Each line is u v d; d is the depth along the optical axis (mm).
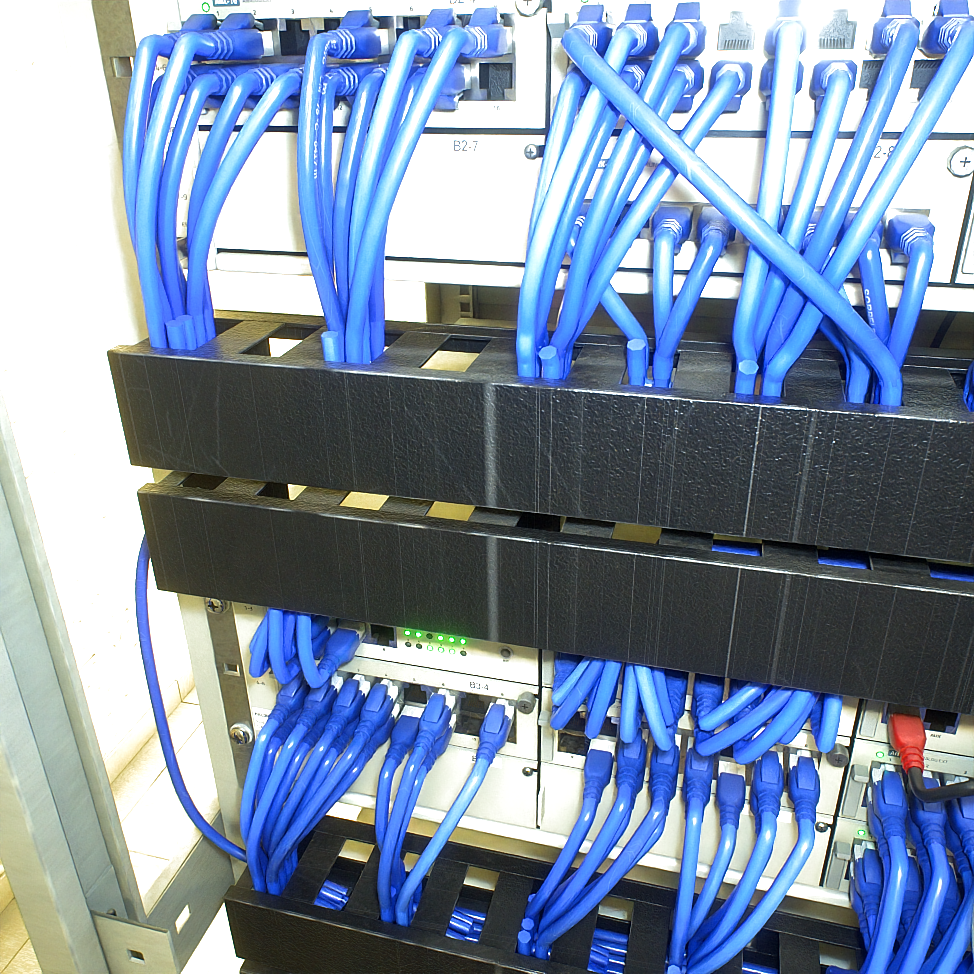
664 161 259
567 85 266
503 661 428
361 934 452
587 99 254
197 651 490
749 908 461
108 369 1948
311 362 321
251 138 295
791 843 430
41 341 1750
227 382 328
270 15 326
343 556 349
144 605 437
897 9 260
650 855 459
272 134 345
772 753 400
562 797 457
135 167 302
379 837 432
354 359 320
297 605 366
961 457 270
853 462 279
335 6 319
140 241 310
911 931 359
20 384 1709
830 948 571
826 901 438
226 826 551
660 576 315
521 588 333
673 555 312
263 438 334
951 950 347
